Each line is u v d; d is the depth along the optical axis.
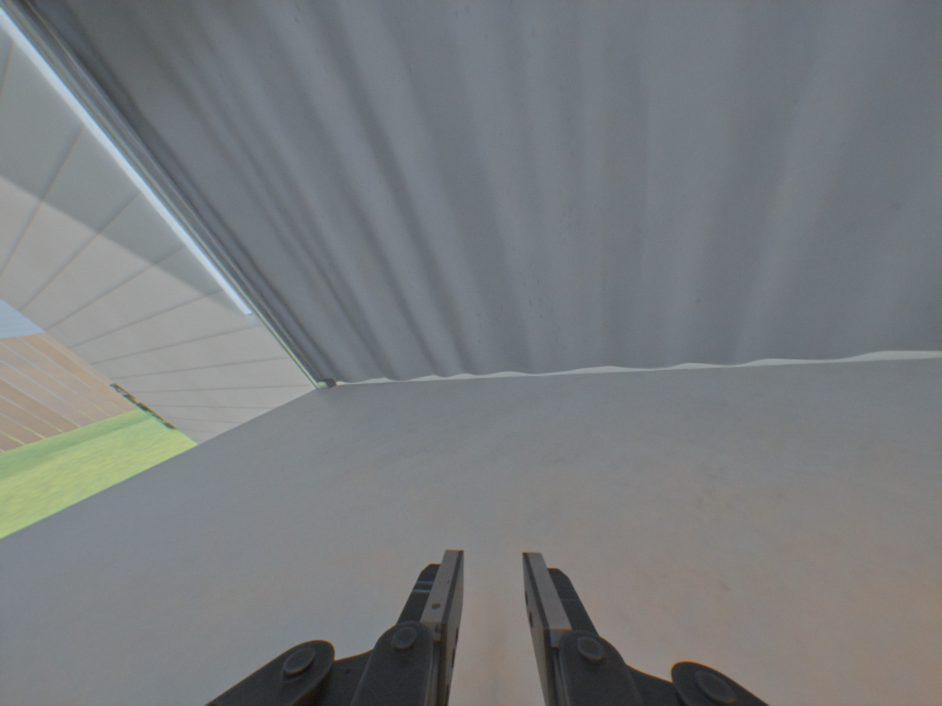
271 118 0.331
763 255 0.259
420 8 0.236
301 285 0.498
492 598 0.137
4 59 0.481
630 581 0.132
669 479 0.186
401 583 0.153
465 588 0.144
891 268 0.241
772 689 0.093
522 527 0.172
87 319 1.126
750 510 0.154
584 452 0.230
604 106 0.240
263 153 0.359
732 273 0.279
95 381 3.751
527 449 0.250
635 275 0.309
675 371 0.347
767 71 0.200
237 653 0.135
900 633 0.099
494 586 0.142
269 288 0.530
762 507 0.154
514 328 0.405
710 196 0.255
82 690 0.133
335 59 0.283
